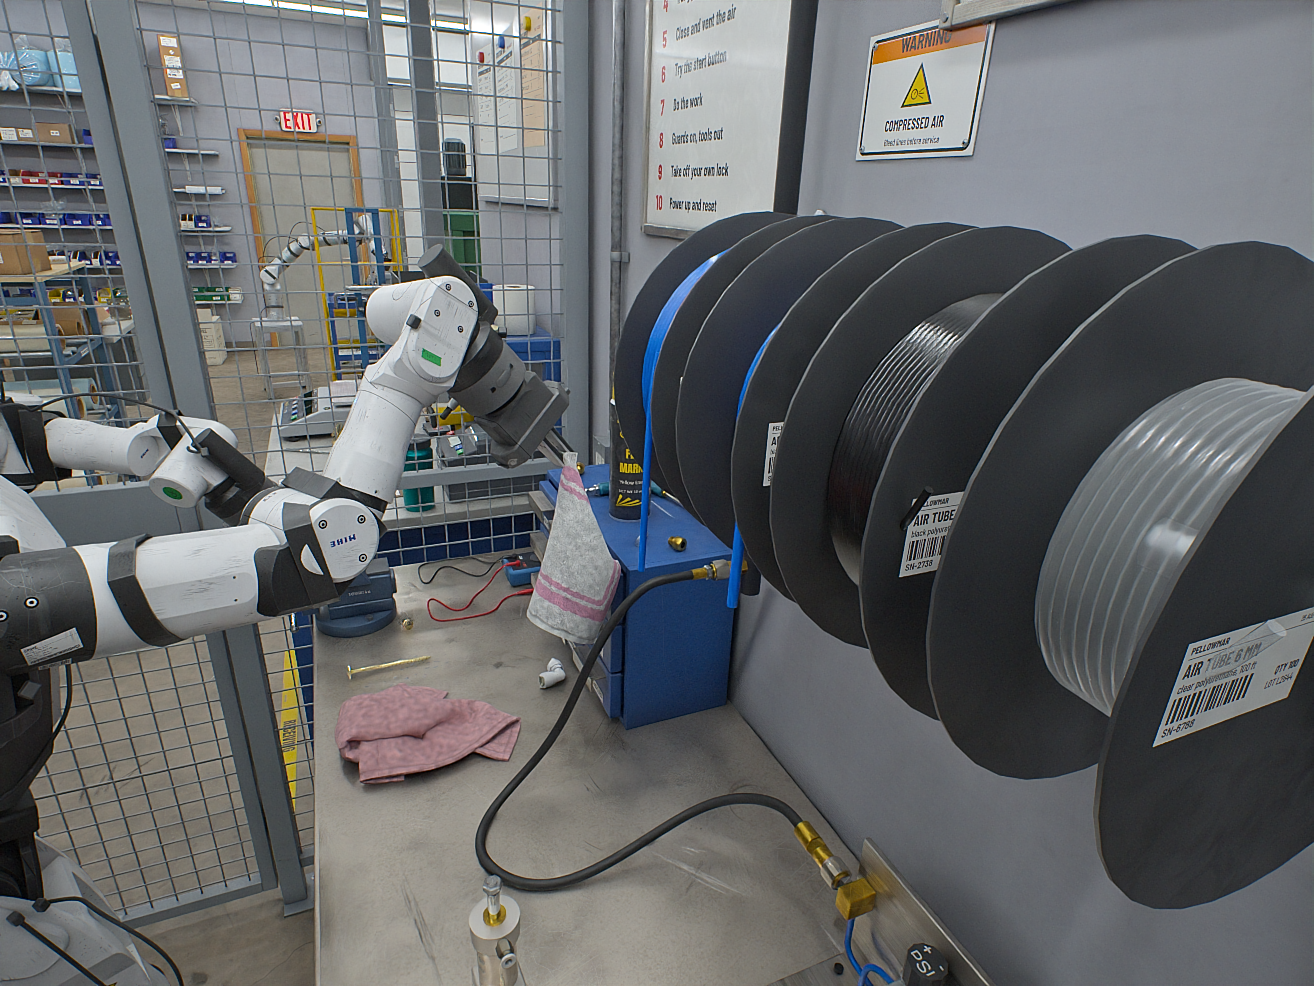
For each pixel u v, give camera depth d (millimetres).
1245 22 440
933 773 770
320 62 7095
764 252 490
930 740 768
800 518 419
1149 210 503
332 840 905
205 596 612
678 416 507
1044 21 557
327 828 921
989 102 610
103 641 563
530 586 1505
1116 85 514
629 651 1058
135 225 1239
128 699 2510
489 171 2256
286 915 1785
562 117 1428
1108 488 317
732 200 994
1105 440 304
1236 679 251
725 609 1102
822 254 506
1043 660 344
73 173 6658
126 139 1175
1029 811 660
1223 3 449
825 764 958
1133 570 347
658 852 906
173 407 1350
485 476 1626
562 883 847
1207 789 275
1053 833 638
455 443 1878
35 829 739
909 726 796
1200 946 531
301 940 1734
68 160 6627
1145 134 500
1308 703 284
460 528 1863
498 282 2418
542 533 1361
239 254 7392
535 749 1065
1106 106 522
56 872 867
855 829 913
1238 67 446
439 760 1024
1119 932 591
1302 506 227
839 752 925
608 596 990
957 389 322
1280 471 215
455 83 7247
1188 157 477
